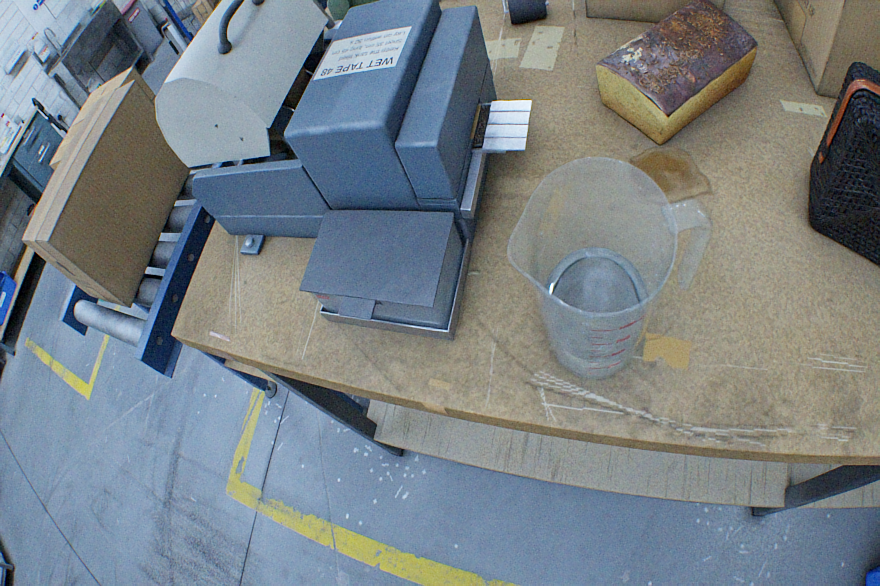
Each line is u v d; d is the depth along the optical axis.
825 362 0.321
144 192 0.715
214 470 1.513
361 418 1.083
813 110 0.430
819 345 0.329
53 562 1.574
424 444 1.104
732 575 0.894
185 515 1.467
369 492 1.315
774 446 0.314
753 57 0.437
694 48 0.445
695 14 0.472
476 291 0.476
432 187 0.426
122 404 1.835
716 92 0.455
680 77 0.435
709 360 0.368
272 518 1.365
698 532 0.979
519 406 0.411
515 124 0.462
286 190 0.497
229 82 0.399
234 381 1.657
